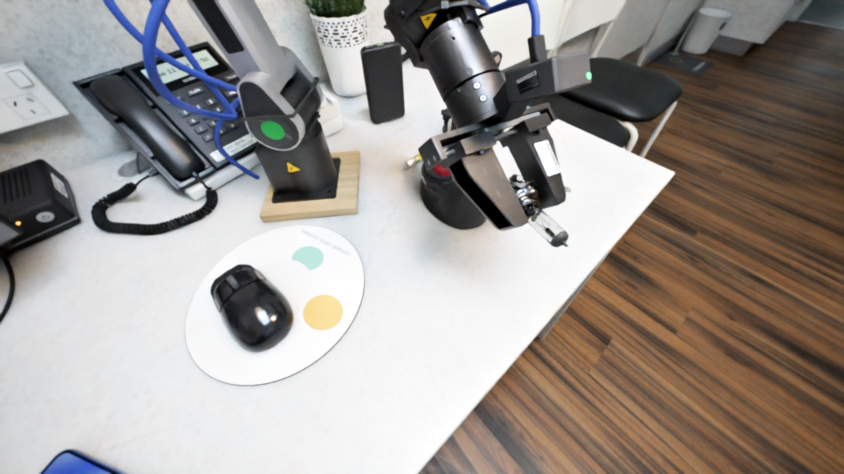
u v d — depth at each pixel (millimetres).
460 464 801
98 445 268
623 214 446
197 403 289
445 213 429
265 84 324
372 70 532
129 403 290
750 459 804
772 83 2227
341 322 337
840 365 955
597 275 1174
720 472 787
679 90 1245
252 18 314
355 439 270
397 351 320
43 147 488
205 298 358
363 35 612
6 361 316
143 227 417
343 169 493
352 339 328
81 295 365
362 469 256
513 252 402
